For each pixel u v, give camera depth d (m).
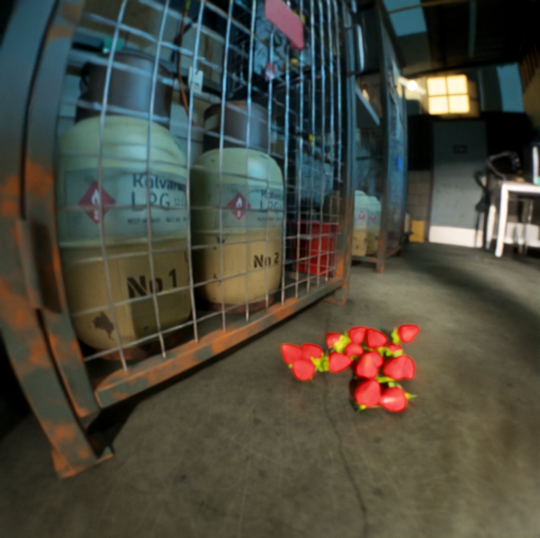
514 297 0.718
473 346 0.421
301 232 0.971
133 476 0.171
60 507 0.109
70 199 0.286
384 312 0.641
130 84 0.311
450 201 3.092
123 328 0.350
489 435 0.201
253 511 0.155
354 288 0.879
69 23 0.103
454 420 0.242
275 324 0.569
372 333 0.403
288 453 0.224
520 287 0.852
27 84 0.098
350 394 0.322
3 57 0.073
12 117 0.098
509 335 0.442
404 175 1.561
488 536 0.087
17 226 0.119
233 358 0.418
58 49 0.107
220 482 0.184
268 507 0.160
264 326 0.395
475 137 2.651
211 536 0.127
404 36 3.701
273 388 0.340
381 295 0.794
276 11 0.290
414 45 3.643
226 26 0.837
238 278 0.593
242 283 0.599
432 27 1.892
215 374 0.367
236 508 0.157
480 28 1.628
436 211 3.261
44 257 0.141
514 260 1.763
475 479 0.151
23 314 0.128
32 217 0.130
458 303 0.690
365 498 0.163
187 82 0.778
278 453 0.224
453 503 0.134
